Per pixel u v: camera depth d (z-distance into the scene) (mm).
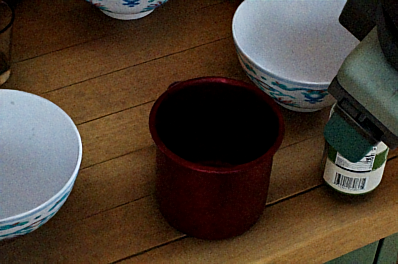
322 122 788
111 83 808
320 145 770
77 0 881
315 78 807
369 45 500
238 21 786
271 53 816
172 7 879
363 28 529
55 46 837
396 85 495
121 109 788
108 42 843
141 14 864
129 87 806
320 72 812
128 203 721
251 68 748
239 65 830
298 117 790
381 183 745
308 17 824
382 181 747
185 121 717
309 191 737
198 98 707
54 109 699
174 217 694
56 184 699
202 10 878
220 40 851
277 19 820
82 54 831
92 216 711
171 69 823
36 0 878
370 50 499
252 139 720
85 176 737
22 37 843
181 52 838
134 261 685
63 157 701
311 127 783
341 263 784
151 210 718
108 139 765
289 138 774
